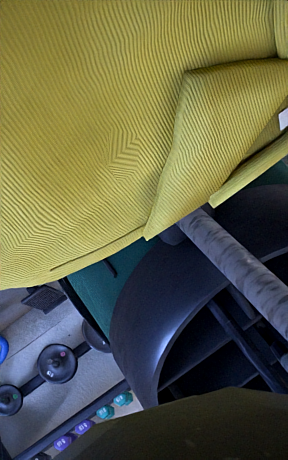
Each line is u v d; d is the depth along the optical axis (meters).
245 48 0.244
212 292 0.681
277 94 0.270
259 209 0.715
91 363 3.927
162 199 0.286
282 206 0.721
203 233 0.609
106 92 0.215
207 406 0.055
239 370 0.802
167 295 0.698
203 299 0.681
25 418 3.911
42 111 0.196
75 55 0.185
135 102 0.230
